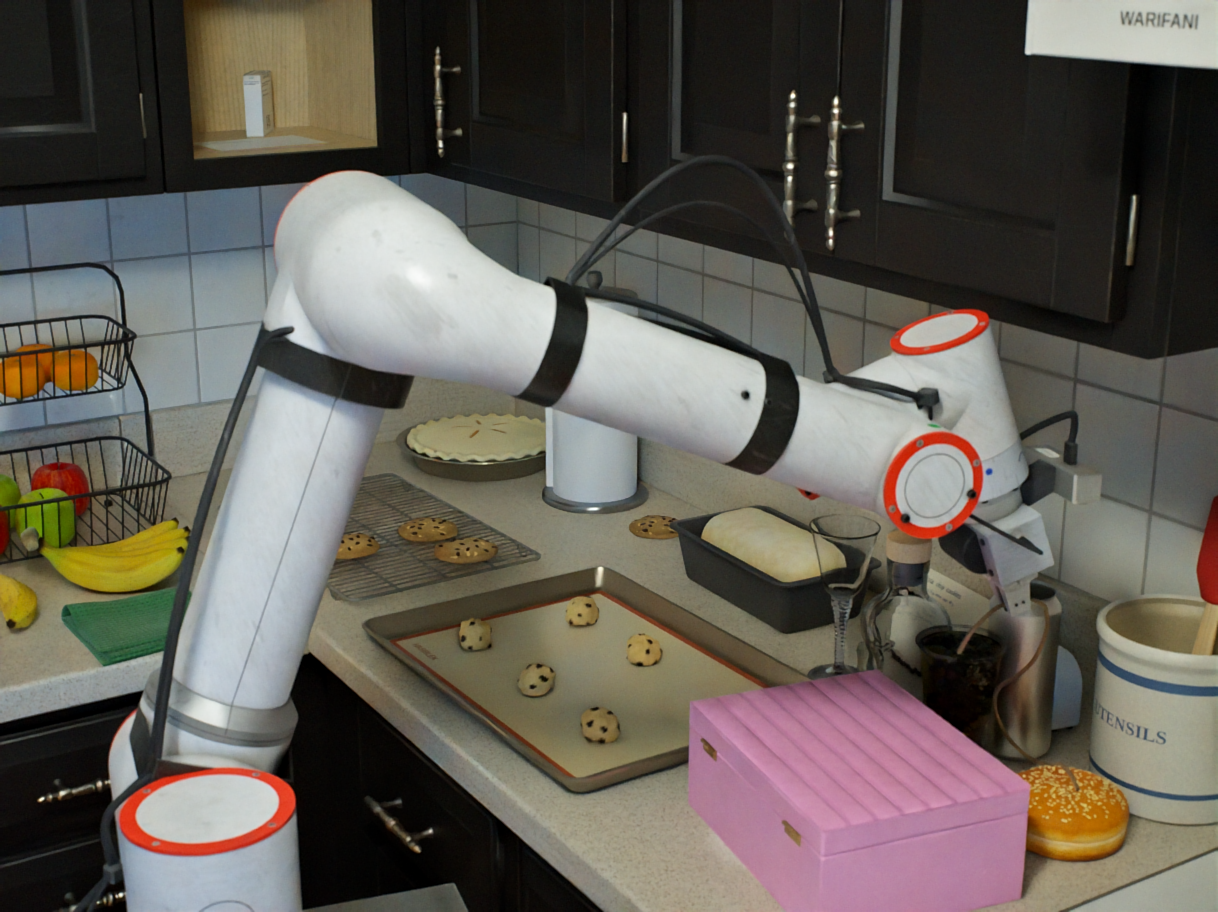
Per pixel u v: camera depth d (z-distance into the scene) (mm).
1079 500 1379
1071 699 1693
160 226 2408
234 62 2400
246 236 2479
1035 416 1811
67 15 1967
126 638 1898
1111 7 1064
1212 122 1252
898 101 1453
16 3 1929
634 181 1843
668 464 2409
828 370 1348
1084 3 1082
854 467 1201
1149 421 1680
